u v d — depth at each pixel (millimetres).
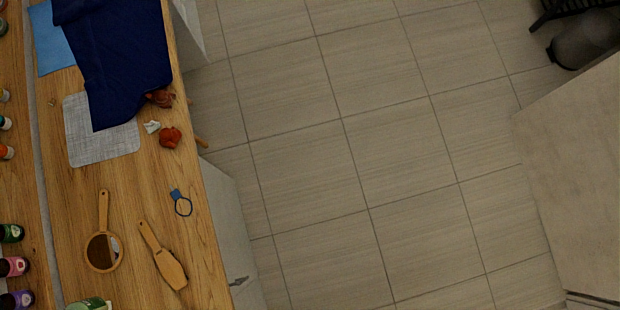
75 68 1218
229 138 1985
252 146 1975
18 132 969
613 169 1316
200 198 1129
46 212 1138
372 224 1893
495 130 1974
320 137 1980
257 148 1973
